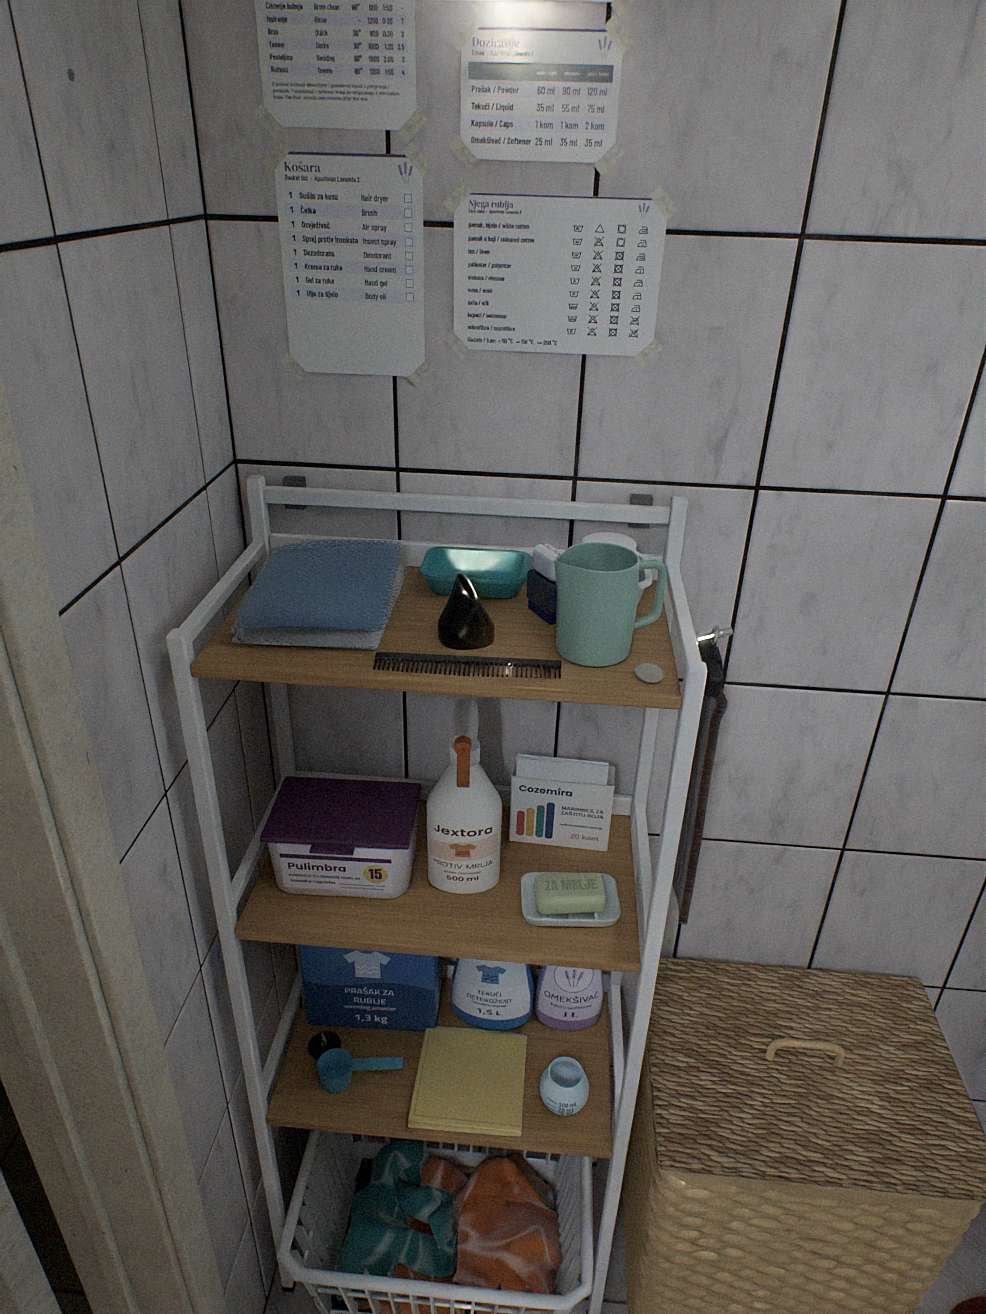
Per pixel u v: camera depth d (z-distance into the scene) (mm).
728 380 936
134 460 784
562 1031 1309
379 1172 1482
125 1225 959
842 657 1084
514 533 1041
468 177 864
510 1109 1189
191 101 855
